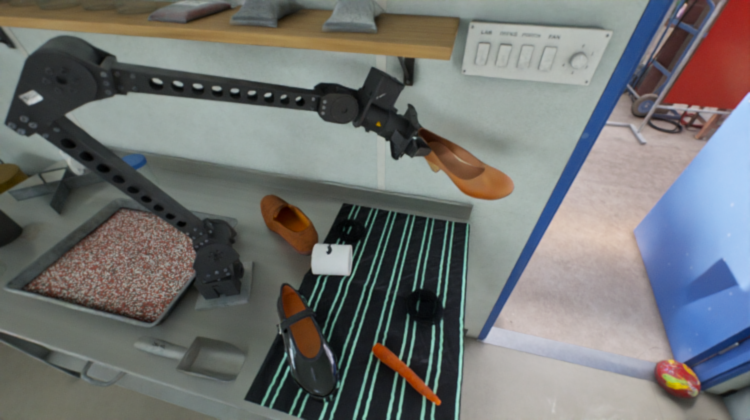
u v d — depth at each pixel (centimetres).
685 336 141.9
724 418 127.9
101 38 87.3
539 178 83.7
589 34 56.1
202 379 64.1
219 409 113.4
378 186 99.8
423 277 82.6
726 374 123.7
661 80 314.9
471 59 63.7
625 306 165.8
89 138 47.8
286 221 96.3
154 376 64.5
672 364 134.0
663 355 146.9
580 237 202.2
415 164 90.6
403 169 92.9
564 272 182.0
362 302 77.1
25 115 39.6
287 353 61.4
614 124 311.4
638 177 249.9
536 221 94.0
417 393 62.3
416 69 72.1
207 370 65.1
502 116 74.7
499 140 79.1
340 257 77.9
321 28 55.6
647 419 127.8
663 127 311.2
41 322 73.1
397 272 83.8
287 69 80.0
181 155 113.2
